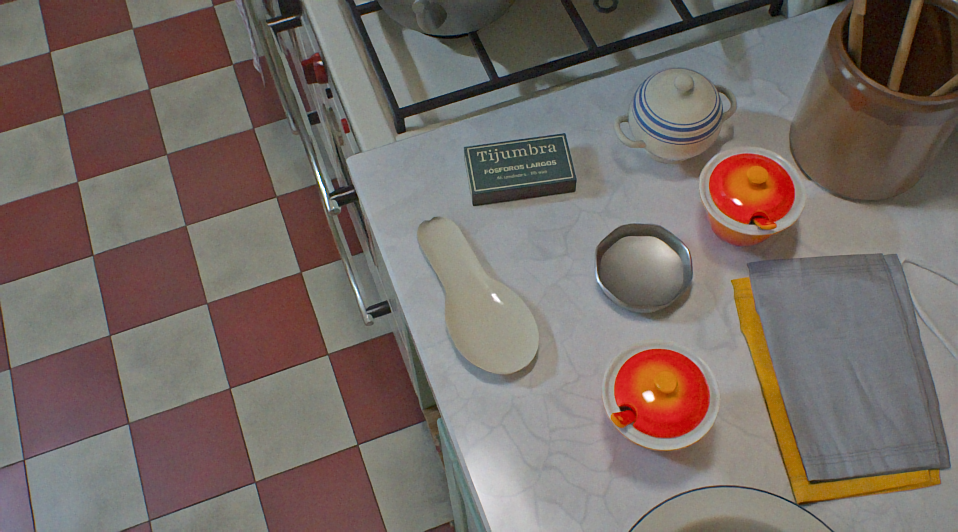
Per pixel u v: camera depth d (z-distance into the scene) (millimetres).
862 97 917
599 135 1089
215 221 2101
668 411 848
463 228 1033
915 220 1029
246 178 2153
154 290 2022
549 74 1180
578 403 936
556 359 959
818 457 896
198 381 1922
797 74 1126
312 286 2020
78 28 2374
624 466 906
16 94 2278
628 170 1065
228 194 2134
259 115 2237
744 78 1124
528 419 929
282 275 2034
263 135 2210
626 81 1125
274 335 1968
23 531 1785
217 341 1970
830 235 1022
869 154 969
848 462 895
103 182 2155
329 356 1945
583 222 1034
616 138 1086
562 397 939
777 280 987
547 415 931
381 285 1682
